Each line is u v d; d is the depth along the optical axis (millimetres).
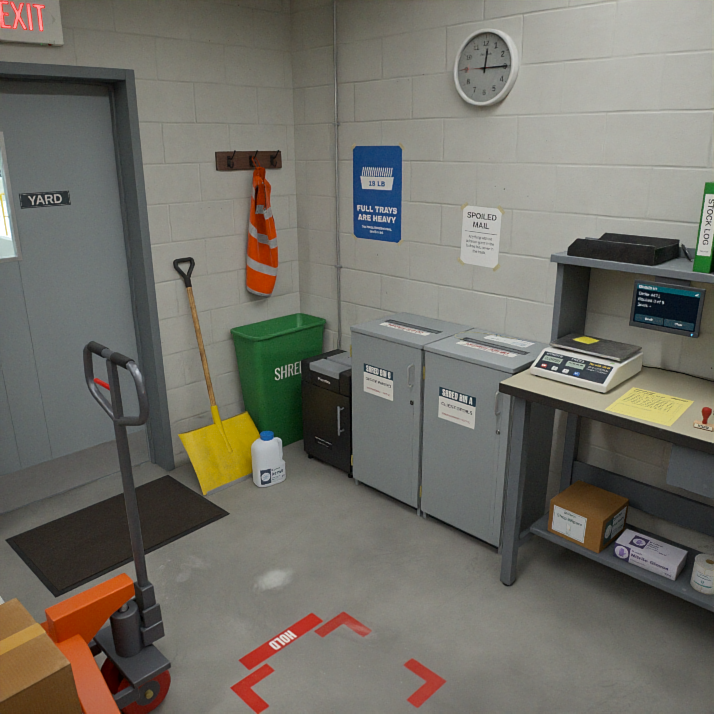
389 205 3381
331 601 2589
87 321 3298
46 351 3178
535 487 2981
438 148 3077
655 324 2221
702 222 2058
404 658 2290
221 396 3823
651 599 2569
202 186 3423
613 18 2368
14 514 3207
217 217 3532
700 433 1949
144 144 3138
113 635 1987
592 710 2054
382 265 3519
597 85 2473
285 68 3631
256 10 3412
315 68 3531
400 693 2137
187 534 3047
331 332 3953
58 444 3327
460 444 2868
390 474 3248
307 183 3795
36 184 2970
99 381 1877
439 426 2934
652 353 2568
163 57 3105
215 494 3406
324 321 3887
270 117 3634
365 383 3223
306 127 3691
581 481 2759
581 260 2377
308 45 3527
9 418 3115
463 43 2796
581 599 2580
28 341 3103
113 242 3305
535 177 2755
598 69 2455
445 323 3242
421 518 3174
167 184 3275
